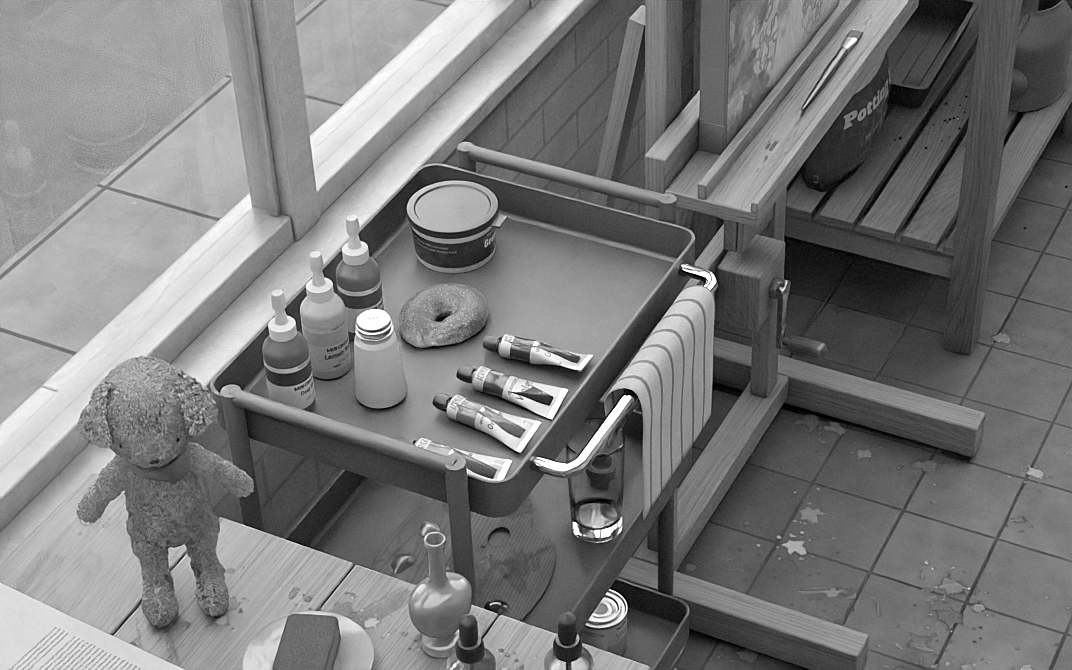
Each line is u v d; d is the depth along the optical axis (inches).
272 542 82.56
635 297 94.41
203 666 77.45
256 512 89.42
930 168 142.37
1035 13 143.95
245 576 81.10
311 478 108.32
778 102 106.34
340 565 81.42
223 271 97.60
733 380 136.58
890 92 148.00
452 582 76.24
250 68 95.68
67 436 88.82
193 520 76.30
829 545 125.91
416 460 82.01
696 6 133.12
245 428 86.53
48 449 87.98
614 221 96.89
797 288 146.15
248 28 94.23
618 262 96.55
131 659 77.76
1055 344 140.40
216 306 96.97
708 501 125.16
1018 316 142.92
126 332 94.15
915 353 140.09
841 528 127.03
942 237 136.53
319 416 83.92
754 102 105.00
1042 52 144.60
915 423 131.50
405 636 78.35
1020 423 134.17
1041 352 139.78
